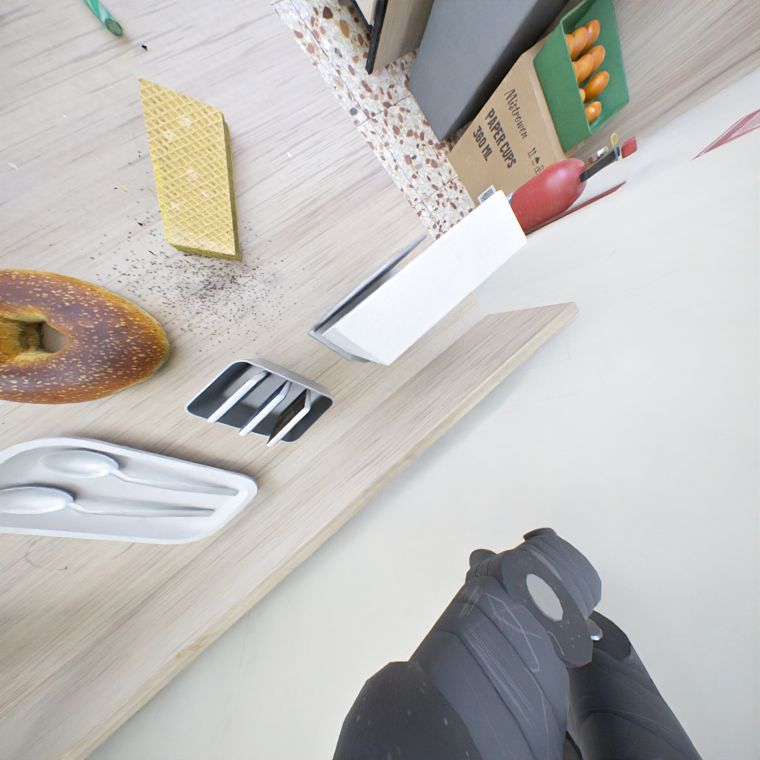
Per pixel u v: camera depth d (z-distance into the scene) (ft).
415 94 2.900
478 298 1.401
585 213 1.521
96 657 0.521
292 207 0.487
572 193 1.650
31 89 0.324
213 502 0.600
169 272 0.439
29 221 0.356
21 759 0.401
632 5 2.139
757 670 0.169
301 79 0.433
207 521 0.599
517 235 0.303
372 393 0.710
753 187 0.652
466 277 0.290
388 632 0.321
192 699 0.412
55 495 0.459
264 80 0.414
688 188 0.898
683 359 0.382
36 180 0.348
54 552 0.499
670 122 2.489
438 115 2.952
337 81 2.598
